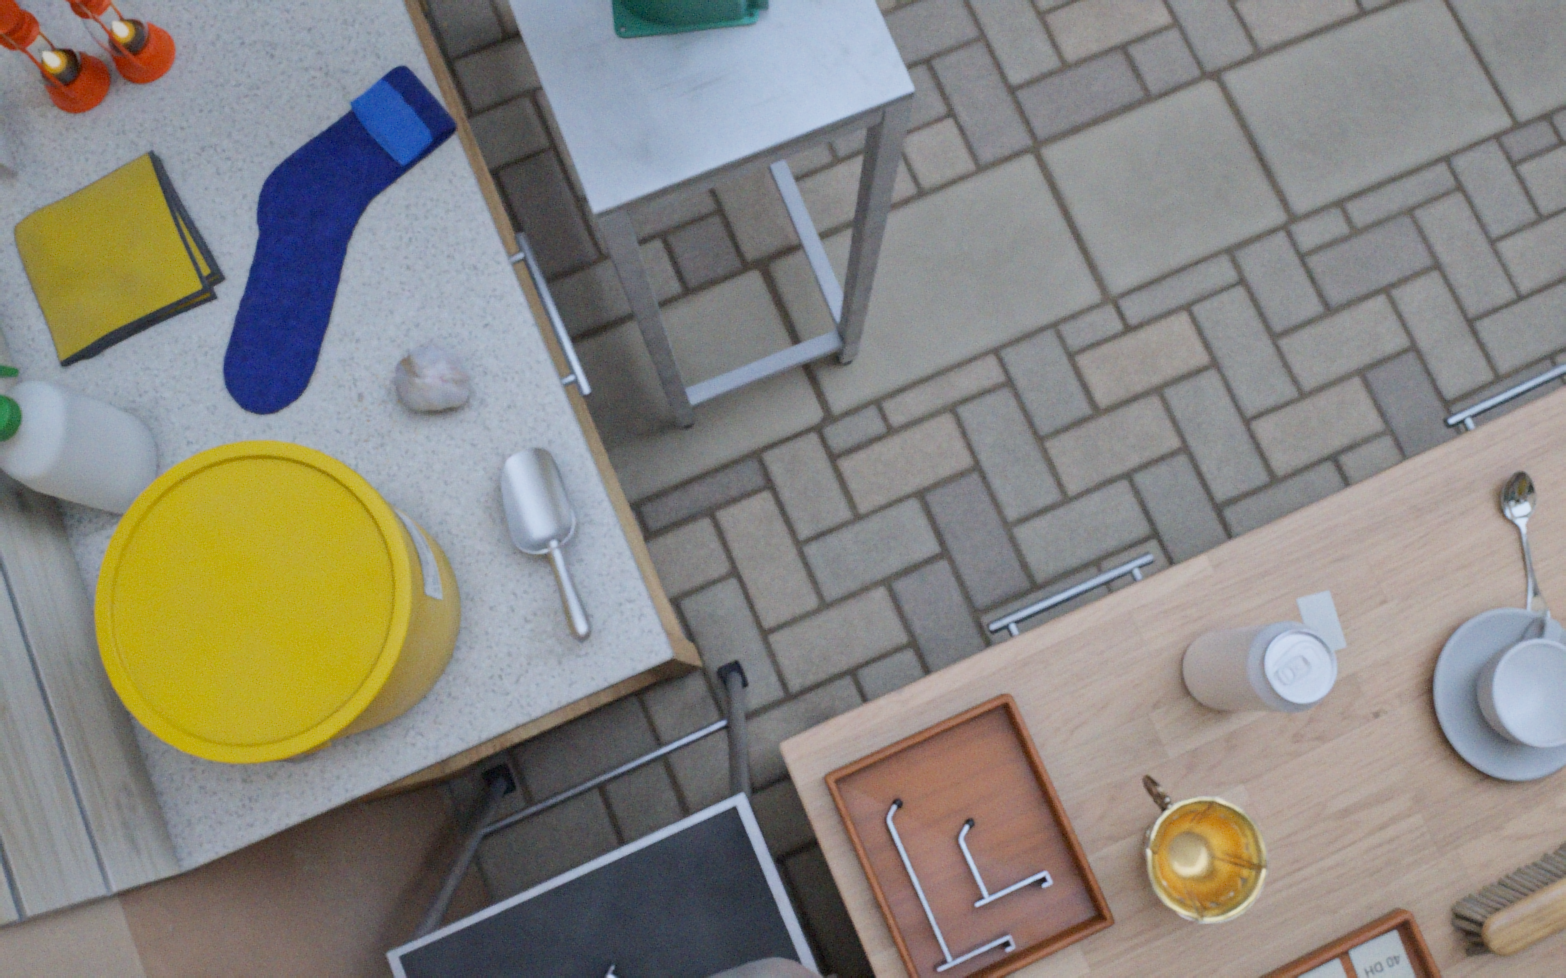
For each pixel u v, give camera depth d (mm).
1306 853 1027
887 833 1018
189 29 1103
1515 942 961
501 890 1831
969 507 1933
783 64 1087
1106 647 1053
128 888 901
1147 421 1958
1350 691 1049
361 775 998
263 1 1108
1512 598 1064
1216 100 2051
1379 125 2047
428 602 900
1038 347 1976
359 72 1097
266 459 852
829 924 1828
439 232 1074
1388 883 1023
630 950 1132
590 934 1133
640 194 1066
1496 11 2087
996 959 1003
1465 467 1082
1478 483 1080
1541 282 2007
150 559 839
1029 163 2029
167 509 845
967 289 1992
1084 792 1033
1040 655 1051
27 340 1054
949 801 1023
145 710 819
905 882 1012
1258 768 1038
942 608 1907
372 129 1078
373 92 1080
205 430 1043
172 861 974
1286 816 1032
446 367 1012
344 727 822
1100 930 987
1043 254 2003
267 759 815
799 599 1905
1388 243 2012
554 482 1034
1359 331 1988
